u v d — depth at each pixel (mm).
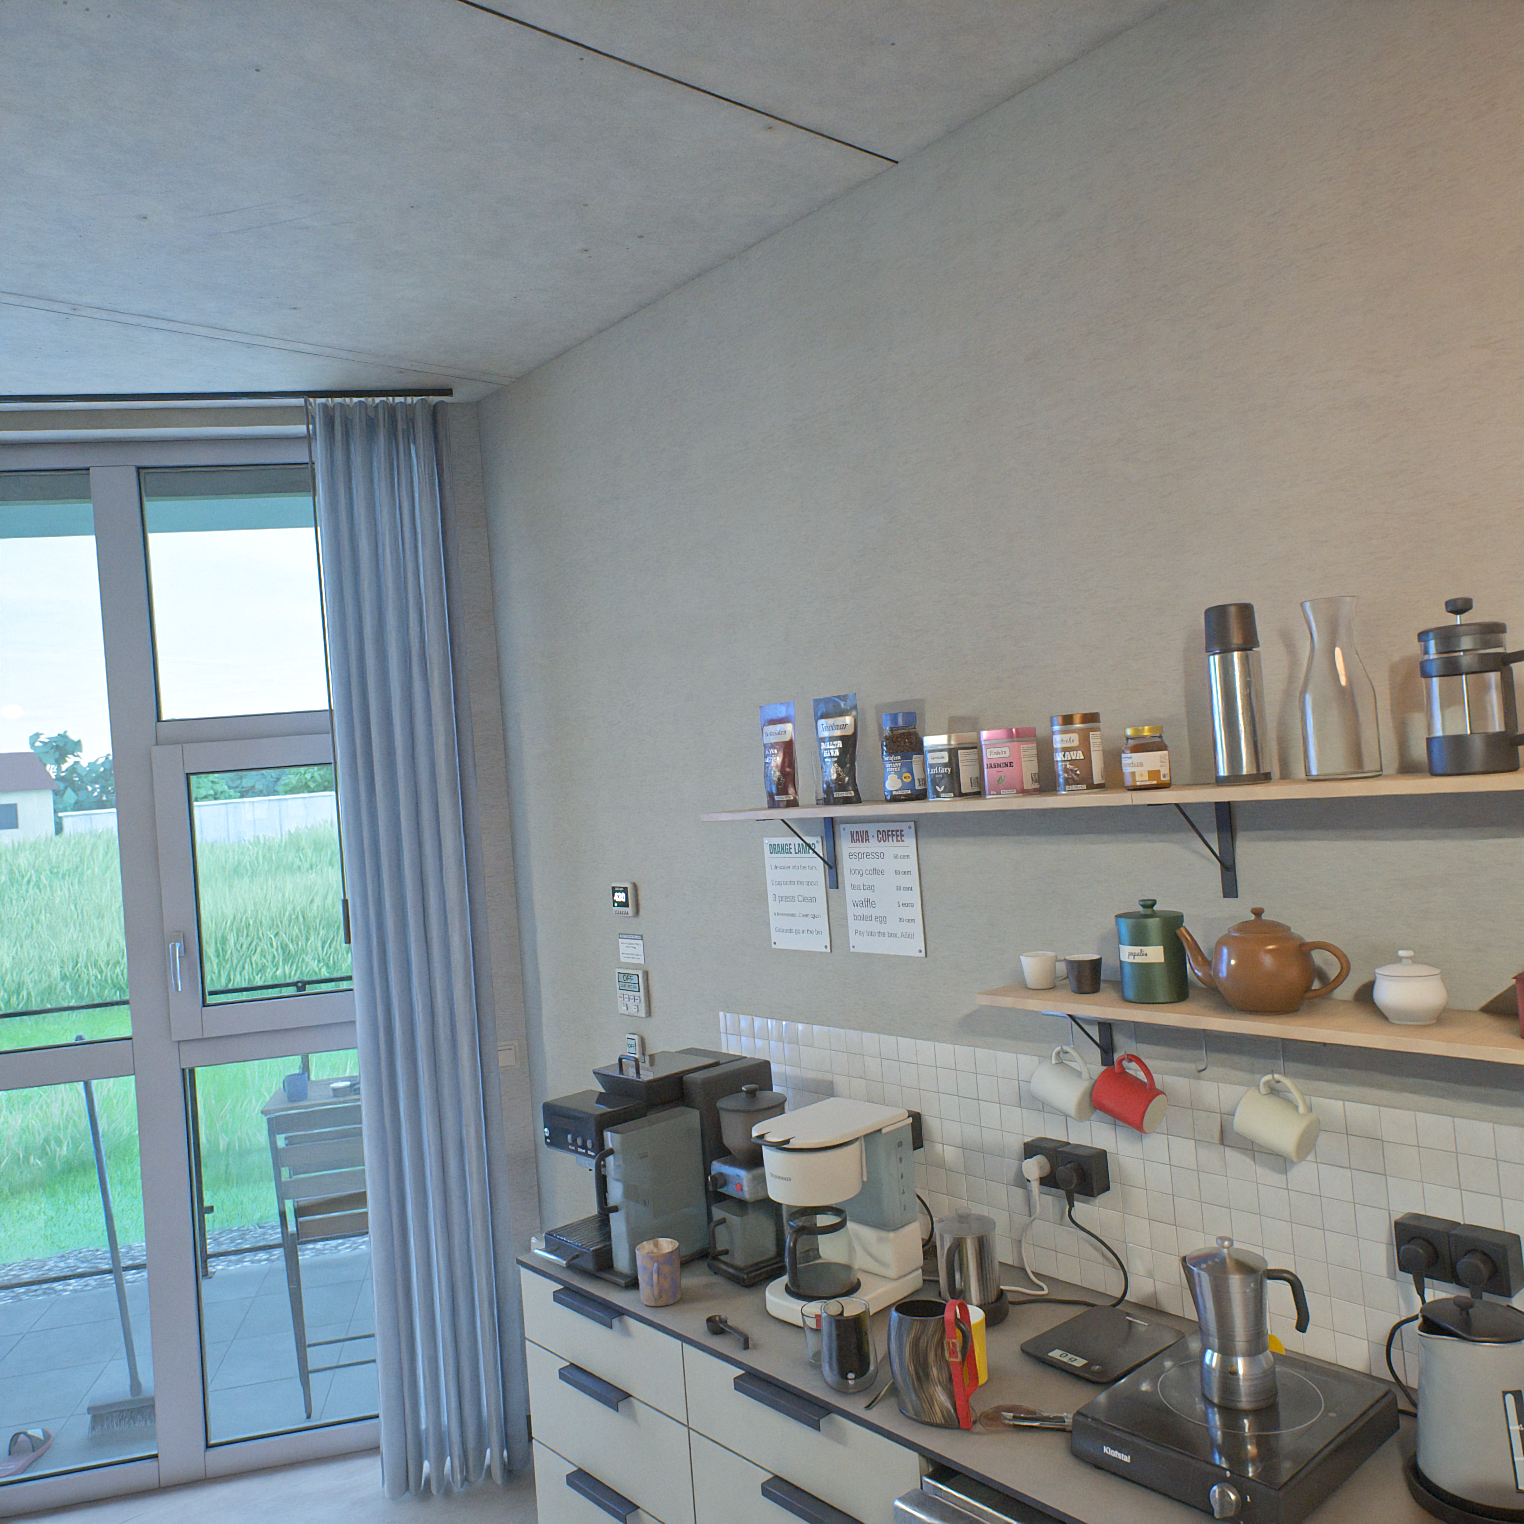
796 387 2728
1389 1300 1877
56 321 2935
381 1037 3464
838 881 2708
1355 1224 1908
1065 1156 2234
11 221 2445
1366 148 1826
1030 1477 1703
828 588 2685
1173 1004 1964
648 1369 2310
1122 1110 2082
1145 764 1960
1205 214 2011
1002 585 2342
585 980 3473
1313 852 1931
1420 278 1780
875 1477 1881
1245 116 1956
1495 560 1726
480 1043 3549
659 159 2386
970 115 2324
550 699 3535
